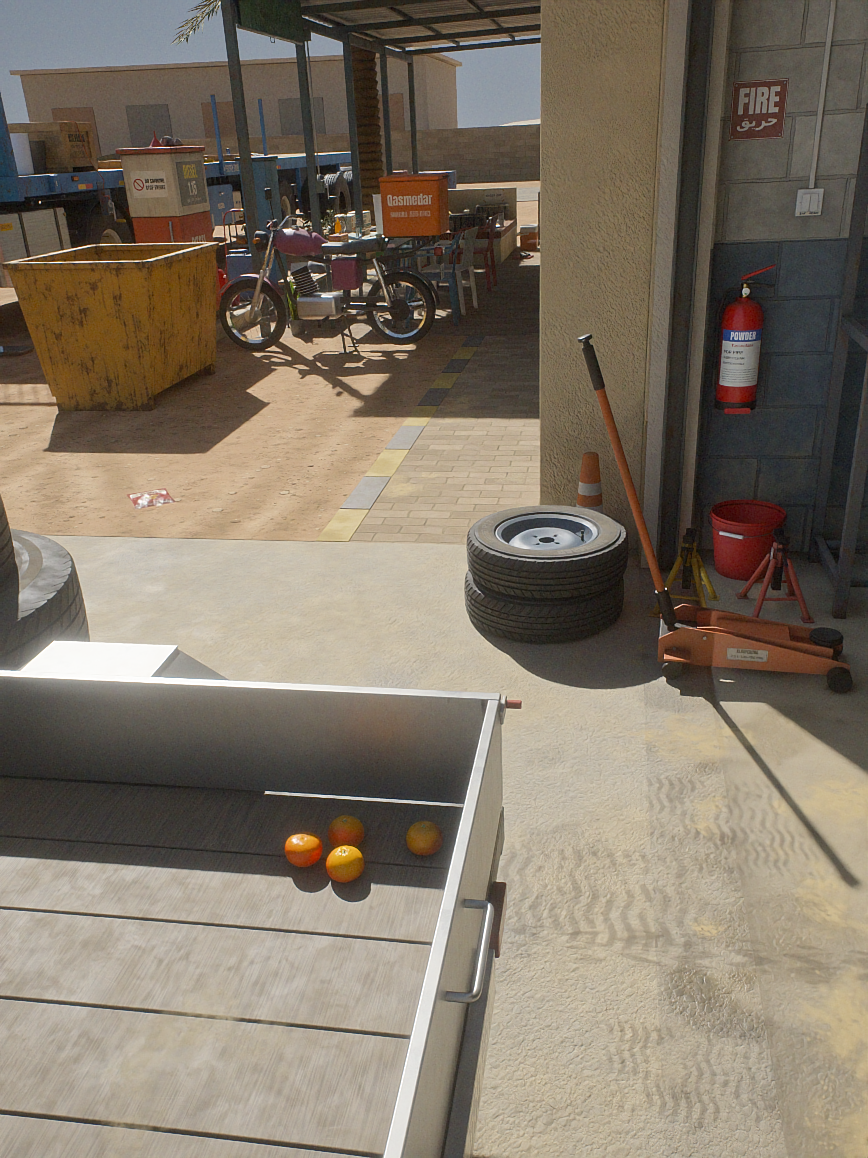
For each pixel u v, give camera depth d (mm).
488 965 1481
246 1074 1321
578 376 3884
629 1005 1983
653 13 3353
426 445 5682
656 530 3883
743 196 3533
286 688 1787
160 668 2011
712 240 3422
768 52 3346
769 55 3349
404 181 7997
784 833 2441
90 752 1918
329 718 1795
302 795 1910
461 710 1742
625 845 2421
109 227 10743
